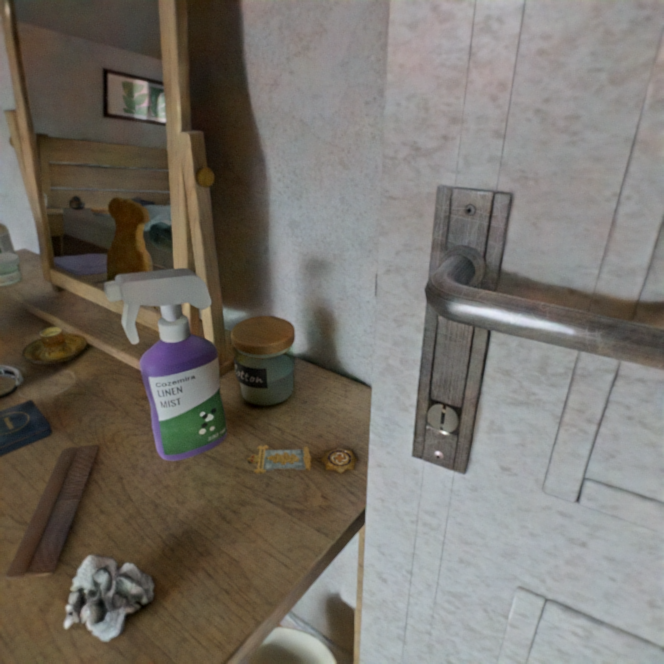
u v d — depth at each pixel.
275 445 0.622
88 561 0.435
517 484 0.365
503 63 0.262
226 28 0.662
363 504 0.541
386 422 0.400
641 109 0.241
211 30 0.678
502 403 0.344
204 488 0.560
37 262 1.159
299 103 0.640
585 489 0.335
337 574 0.998
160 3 0.574
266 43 0.635
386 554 0.465
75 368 0.772
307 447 0.612
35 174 0.847
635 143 0.246
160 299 0.515
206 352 0.560
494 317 0.249
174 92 0.601
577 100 0.254
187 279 0.522
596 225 0.273
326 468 0.584
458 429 0.372
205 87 0.722
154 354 0.542
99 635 0.414
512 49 0.258
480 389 0.346
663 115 0.236
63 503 0.537
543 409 0.331
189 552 0.489
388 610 0.498
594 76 0.246
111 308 0.823
